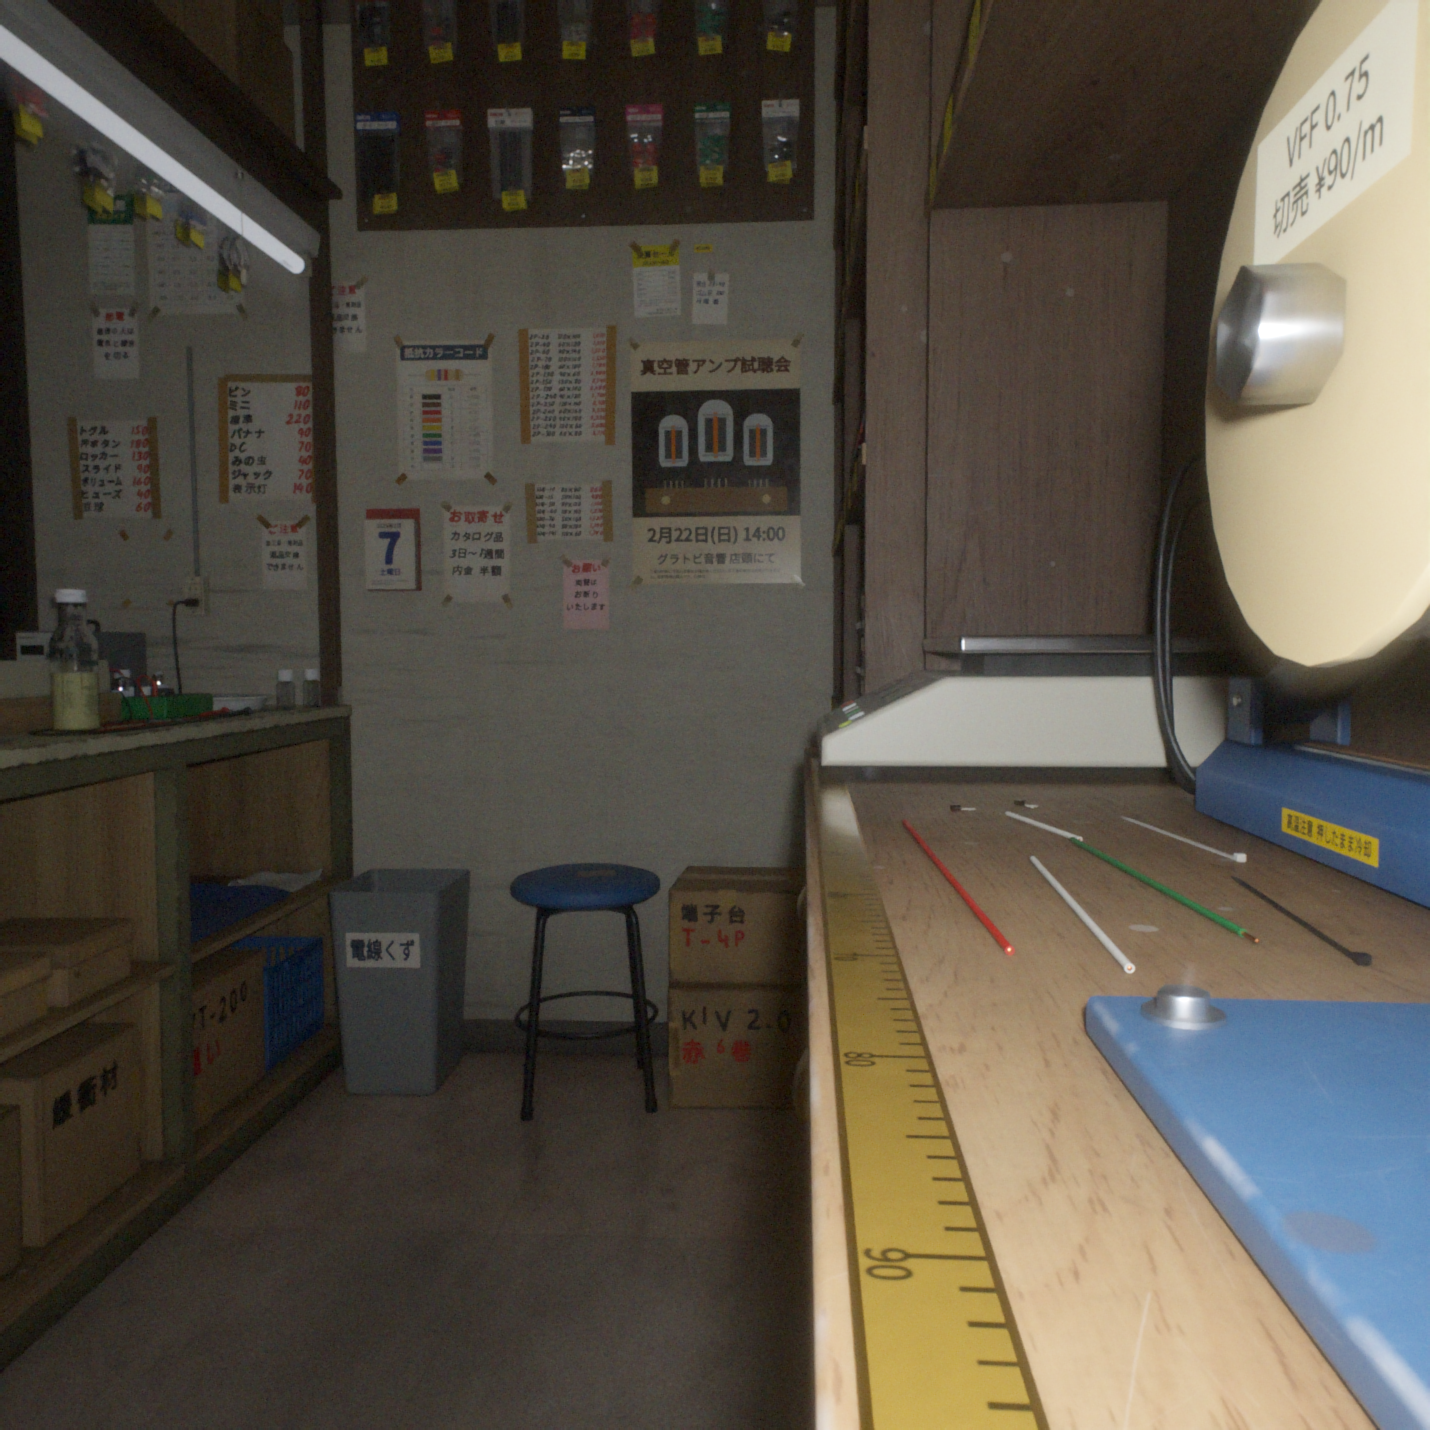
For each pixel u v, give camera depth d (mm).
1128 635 901
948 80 1171
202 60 1941
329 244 2557
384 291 2566
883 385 1233
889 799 822
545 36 2502
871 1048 312
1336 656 234
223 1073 2153
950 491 1194
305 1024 2618
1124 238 1169
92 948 1732
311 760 2609
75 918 1841
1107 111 969
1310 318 231
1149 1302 195
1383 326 216
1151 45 866
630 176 2507
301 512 2607
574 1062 2581
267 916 2236
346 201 2560
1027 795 842
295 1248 1800
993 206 1172
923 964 397
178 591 2636
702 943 2327
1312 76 248
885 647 1249
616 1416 1407
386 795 2631
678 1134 2200
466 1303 1646
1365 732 755
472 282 2552
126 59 1811
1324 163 240
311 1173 2052
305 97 2511
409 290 2562
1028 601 1195
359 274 2567
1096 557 1188
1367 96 223
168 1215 1890
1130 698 908
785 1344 1546
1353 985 374
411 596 2601
